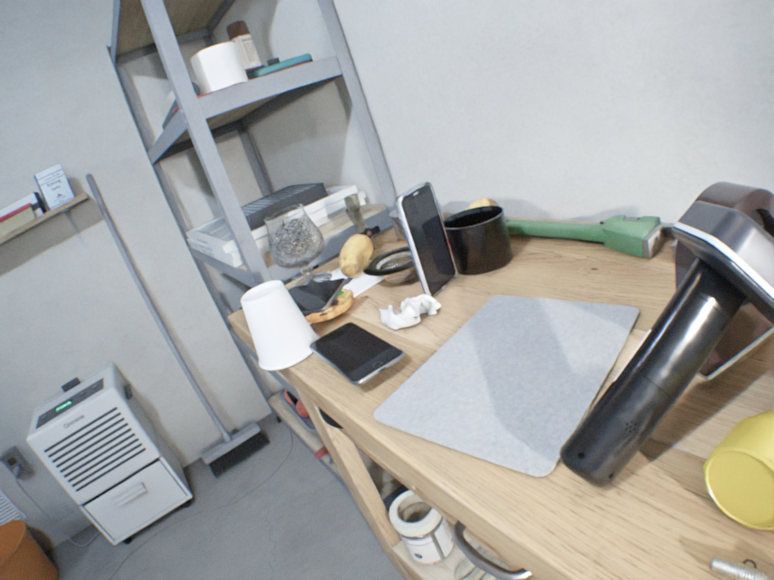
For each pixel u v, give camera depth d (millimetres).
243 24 1153
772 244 194
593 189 674
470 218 695
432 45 779
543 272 592
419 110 902
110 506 1432
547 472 306
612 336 416
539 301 519
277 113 1435
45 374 1492
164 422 1809
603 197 666
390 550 1046
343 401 473
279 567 1281
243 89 856
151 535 1534
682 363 254
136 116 1463
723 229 206
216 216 1793
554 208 757
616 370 380
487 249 625
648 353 261
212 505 1619
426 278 610
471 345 483
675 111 504
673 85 488
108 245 1567
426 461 361
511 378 412
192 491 1725
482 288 607
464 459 349
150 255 1669
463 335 506
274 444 1870
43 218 1256
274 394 2089
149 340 1722
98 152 1476
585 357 403
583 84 593
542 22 587
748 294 233
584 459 270
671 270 491
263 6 1164
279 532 1416
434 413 403
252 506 1563
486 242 621
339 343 549
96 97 1424
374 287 729
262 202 1236
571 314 473
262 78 873
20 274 1385
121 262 1608
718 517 225
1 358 1381
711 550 209
